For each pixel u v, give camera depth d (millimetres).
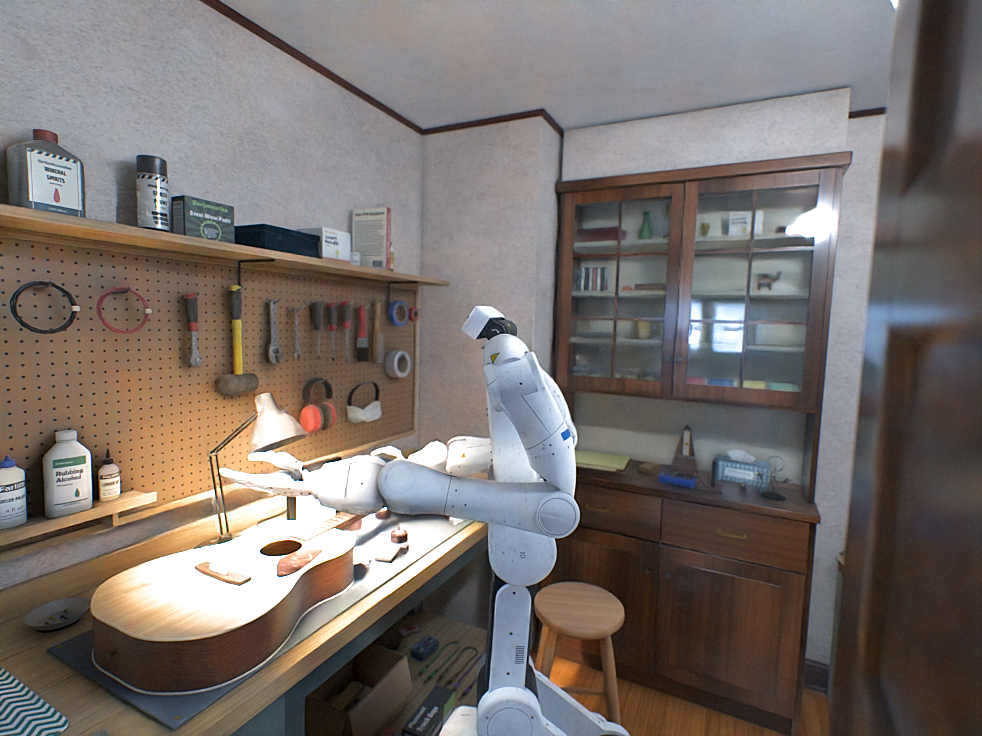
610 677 1608
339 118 1889
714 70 1730
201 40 1412
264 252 1382
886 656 353
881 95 1877
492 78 1833
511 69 1764
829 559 2160
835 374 2108
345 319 1863
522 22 1489
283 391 1685
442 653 2105
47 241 1093
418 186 2355
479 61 1717
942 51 330
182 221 1320
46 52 1112
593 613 1671
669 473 2161
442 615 2477
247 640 931
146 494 1223
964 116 277
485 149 2216
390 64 1756
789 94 1888
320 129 1811
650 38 1551
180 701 865
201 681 887
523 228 2159
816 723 2008
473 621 2398
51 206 1059
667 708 2059
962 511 236
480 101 2025
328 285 1834
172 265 1337
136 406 1280
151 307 1297
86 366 1178
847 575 450
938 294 251
